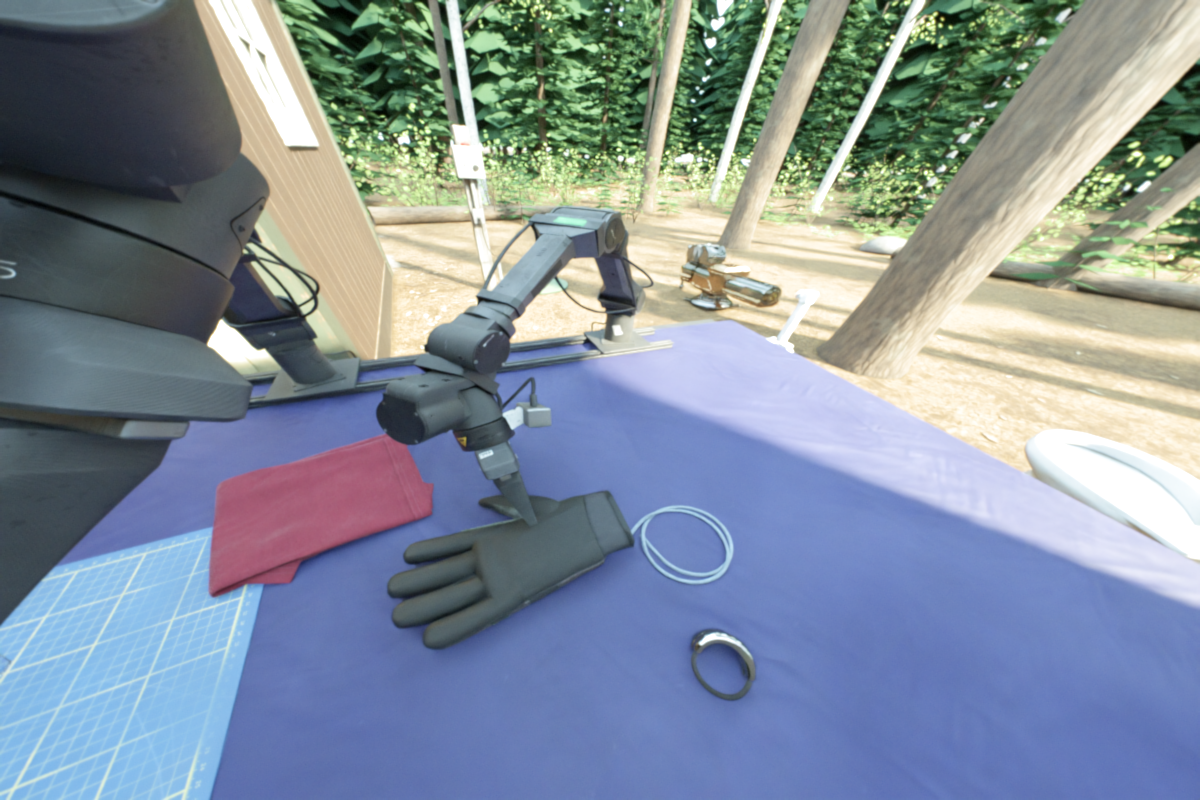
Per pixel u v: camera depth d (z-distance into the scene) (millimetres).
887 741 267
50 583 328
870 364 2011
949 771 255
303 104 1857
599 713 272
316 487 428
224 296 115
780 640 321
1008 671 309
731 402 643
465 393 336
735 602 347
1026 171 1295
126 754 240
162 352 82
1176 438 1684
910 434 590
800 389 694
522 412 371
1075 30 1120
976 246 1496
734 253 4837
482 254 2689
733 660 306
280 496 414
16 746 241
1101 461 1121
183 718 256
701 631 316
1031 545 419
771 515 437
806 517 437
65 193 83
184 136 78
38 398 62
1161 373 2289
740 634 323
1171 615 358
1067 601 365
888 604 353
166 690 269
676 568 369
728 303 2838
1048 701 293
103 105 64
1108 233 3615
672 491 461
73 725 250
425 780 238
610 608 336
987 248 1489
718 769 250
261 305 443
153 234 94
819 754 259
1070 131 1194
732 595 352
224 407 85
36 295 79
